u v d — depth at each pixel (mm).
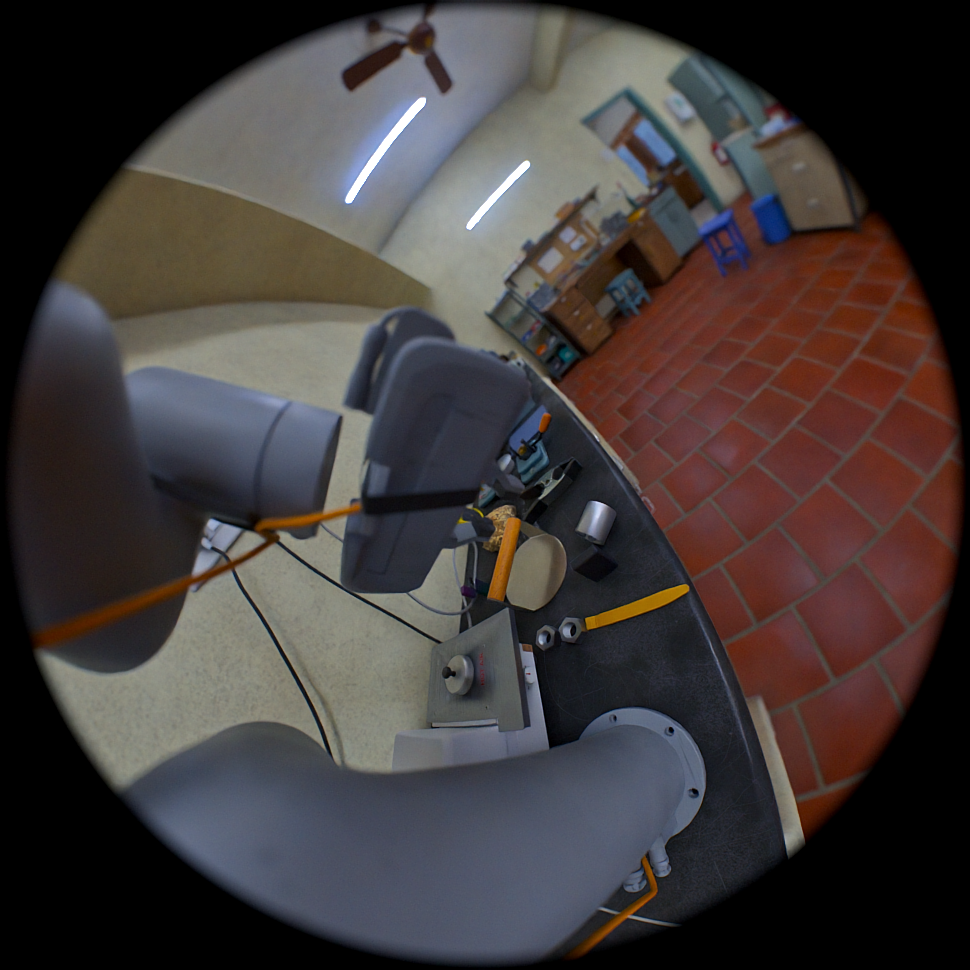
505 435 128
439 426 113
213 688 117
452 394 103
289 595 266
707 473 778
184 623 132
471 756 119
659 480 998
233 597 202
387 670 291
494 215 1730
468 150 1167
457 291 2354
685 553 722
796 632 260
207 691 109
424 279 2247
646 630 175
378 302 1568
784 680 220
